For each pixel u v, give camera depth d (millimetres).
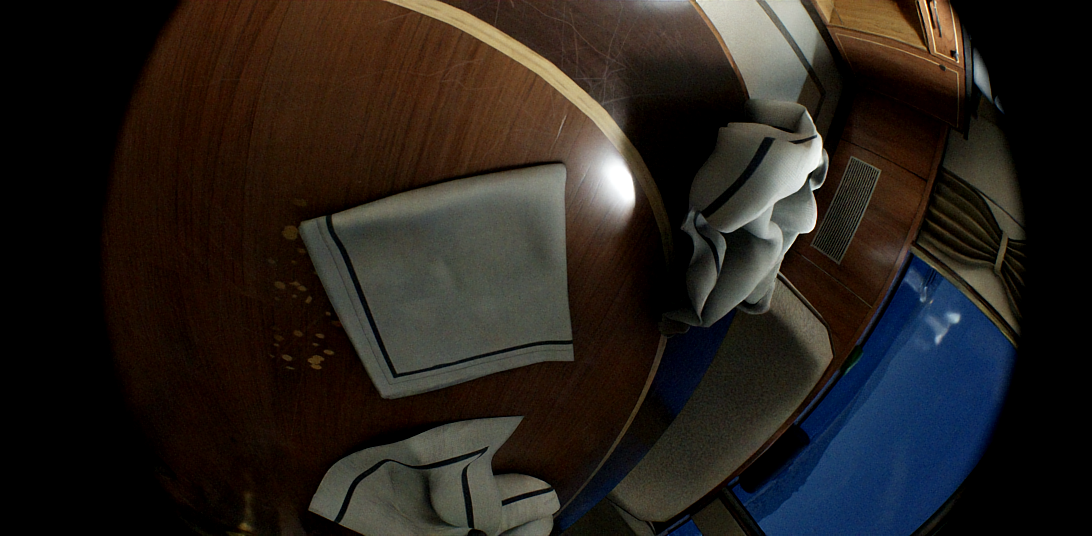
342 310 121
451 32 91
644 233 168
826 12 815
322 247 104
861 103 1144
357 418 158
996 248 510
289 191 93
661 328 195
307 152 90
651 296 195
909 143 912
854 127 1199
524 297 156
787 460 1296
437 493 183
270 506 173
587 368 207
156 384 81
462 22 90
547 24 101
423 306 137
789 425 1290
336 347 132
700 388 468
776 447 1374
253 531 189
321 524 213
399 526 181
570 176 137
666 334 183
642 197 156
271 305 109
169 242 70
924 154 838
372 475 182
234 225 87
